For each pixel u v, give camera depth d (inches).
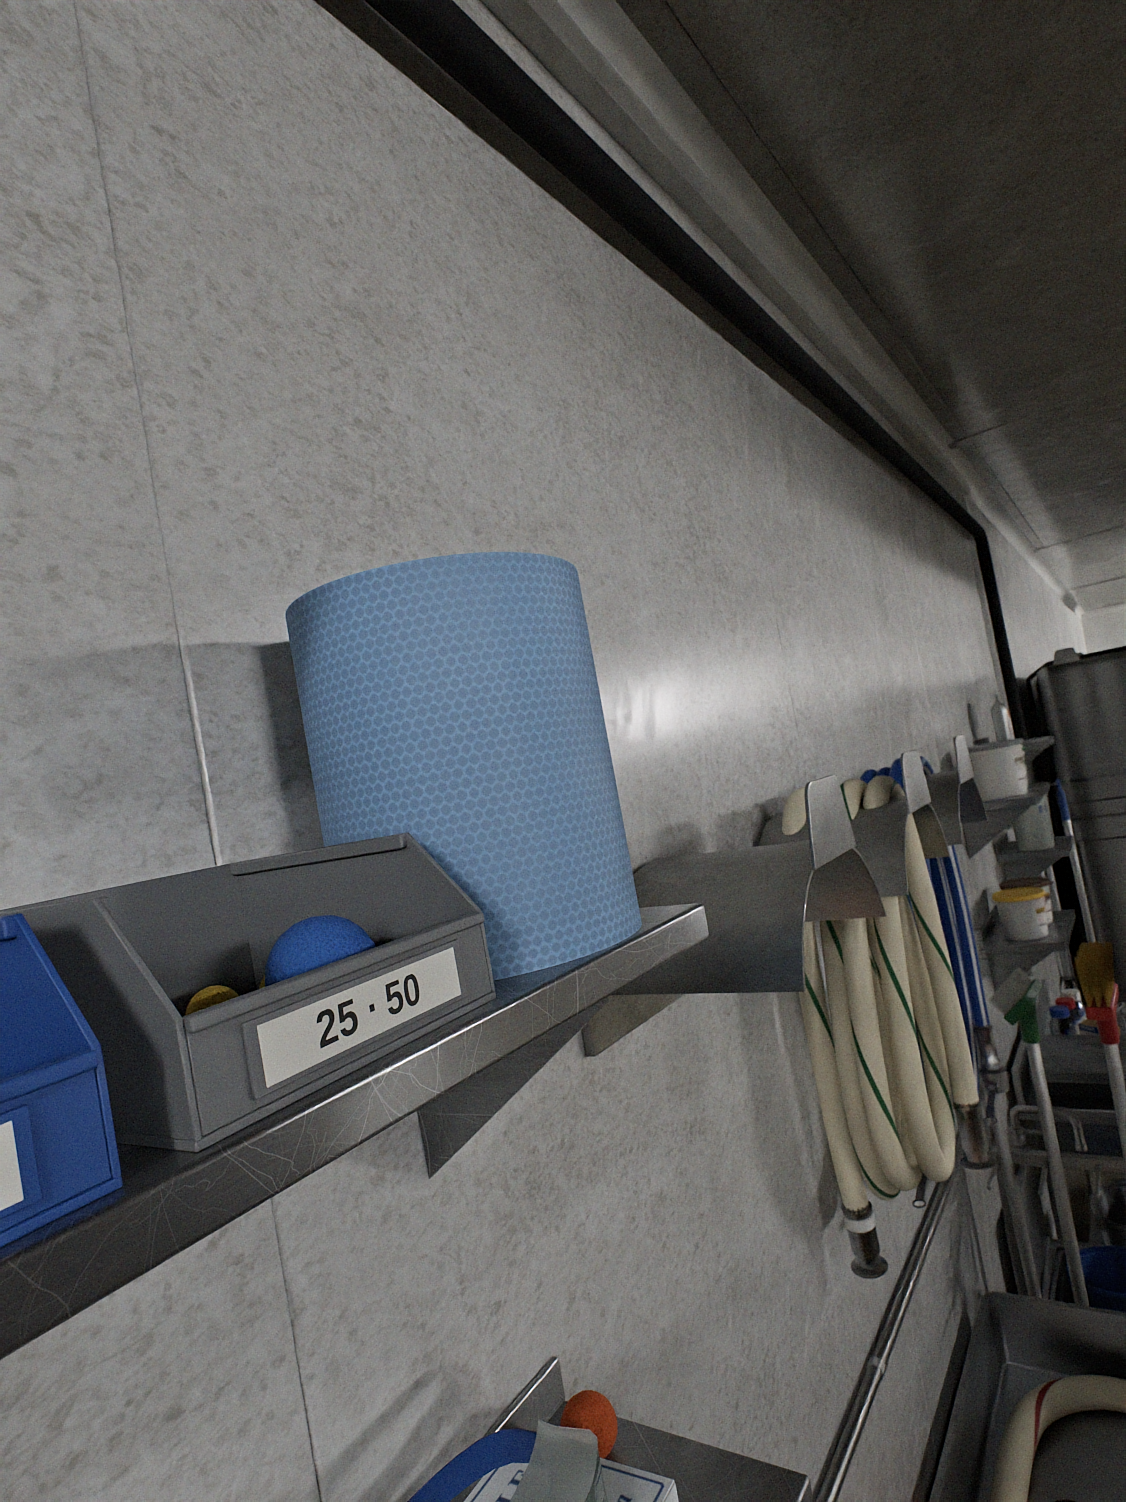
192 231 24.07
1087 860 158.31
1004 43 54.37
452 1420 24.49
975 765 96.43
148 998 11.75
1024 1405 61.02
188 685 21.67
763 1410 39.12
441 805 18.97
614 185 42.75
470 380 33.91
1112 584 358.05
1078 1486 56.27
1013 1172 72.53
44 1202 9.94
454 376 33.08
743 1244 40.21
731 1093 41.78
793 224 69.16
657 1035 37.09
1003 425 127.92
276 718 23.61
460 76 34.40
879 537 89.89
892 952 44.41
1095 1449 58.77
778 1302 42.11
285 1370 20.63
